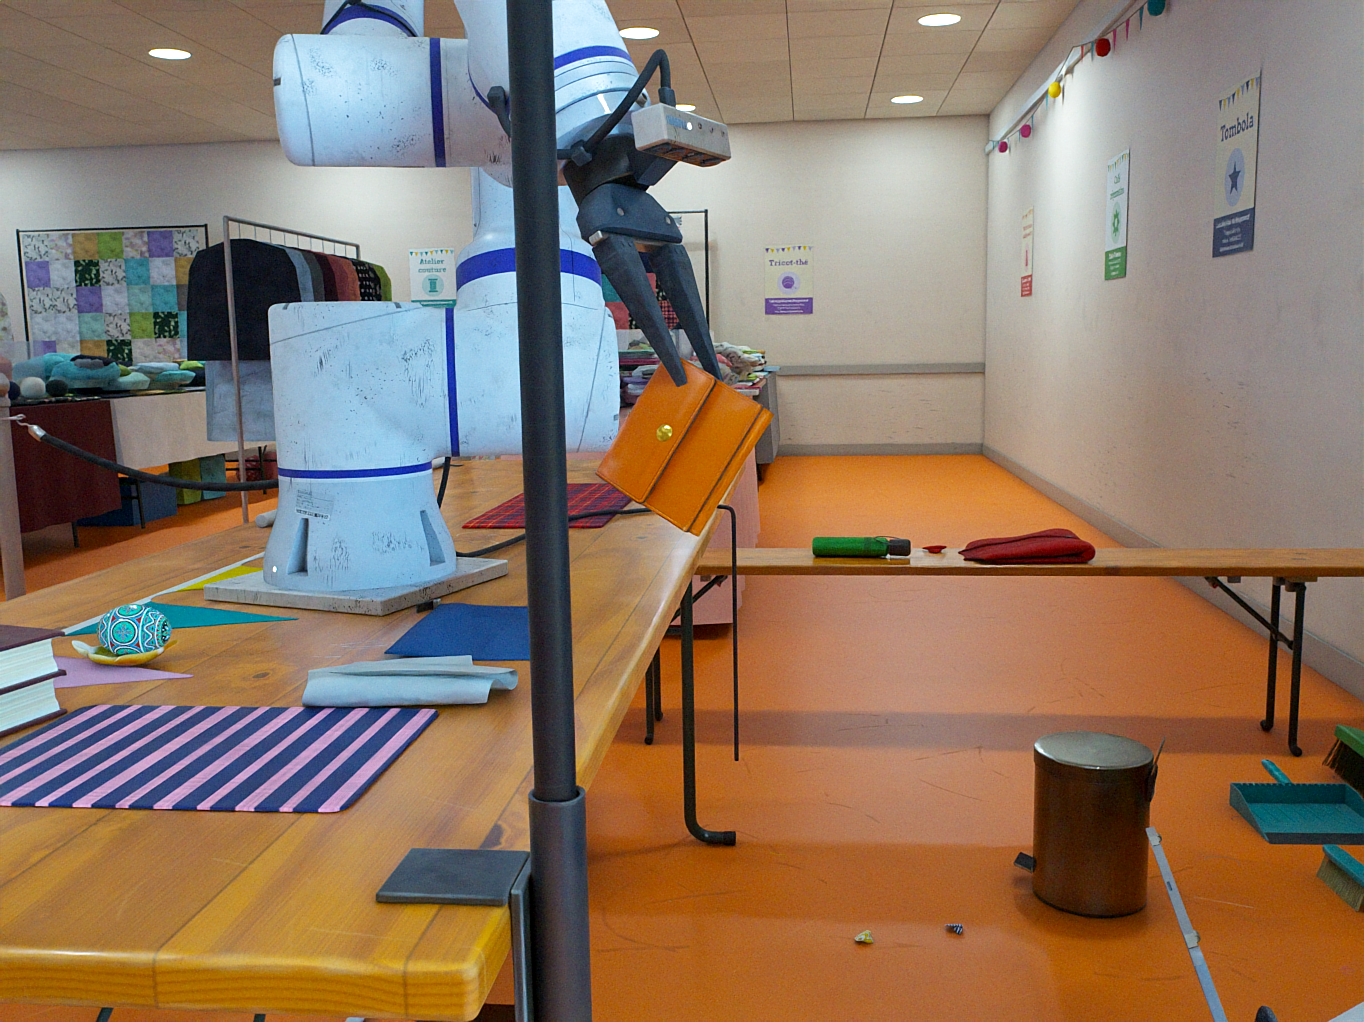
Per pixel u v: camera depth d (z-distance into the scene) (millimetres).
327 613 1175
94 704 884
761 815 2615
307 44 927
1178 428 5035
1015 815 2590
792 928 2109
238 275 5451
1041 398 7993
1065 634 4155
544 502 541
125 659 975
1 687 804
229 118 9847
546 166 523
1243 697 3401
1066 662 3798
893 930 2095
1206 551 3054
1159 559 2957
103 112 9511
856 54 8023
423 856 598
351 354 1194
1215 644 3986
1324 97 3603
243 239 5469
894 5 6862
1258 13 4128
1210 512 4638
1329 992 1874
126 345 11071
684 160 837
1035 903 2186
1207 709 3298
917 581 5109
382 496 1222
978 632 4205
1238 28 4319
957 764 2906
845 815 2606
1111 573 2891
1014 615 4453
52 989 521
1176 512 5067
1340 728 2774
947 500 7647
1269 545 4045
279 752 764
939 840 2468
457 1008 503
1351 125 3425
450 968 503
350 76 923
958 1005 1856
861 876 2309
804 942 2059
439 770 733
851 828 2536
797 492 8185
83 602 1247
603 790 2777
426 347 1215
